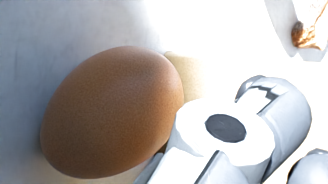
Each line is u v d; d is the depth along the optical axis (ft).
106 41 0.715
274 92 0.359
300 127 0.352
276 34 1.169
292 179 0.406
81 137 0.560
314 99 0.686
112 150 0.569
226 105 0.325
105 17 0.709
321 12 1.272
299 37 1.240
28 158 0.624
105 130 0.561
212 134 0.298
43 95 0.633
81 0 0.669
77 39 0.670
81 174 0.583
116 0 0.724
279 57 1.195
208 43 0.935
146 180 0.298
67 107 0.569
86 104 0.565
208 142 0.292
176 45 0.853
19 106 0.606
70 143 0.562
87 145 0.561
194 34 0.894
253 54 1.085
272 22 1.146
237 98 0.386
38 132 0.633
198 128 0.301
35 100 0.624
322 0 1.302
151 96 0.584
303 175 0.400
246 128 0.310
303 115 0.356
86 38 0.684
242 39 1.039
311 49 1.356
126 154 0.580
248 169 0.287
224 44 0.982
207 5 0.919
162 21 0.816
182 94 0.635
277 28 1.170
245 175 0.289
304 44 1.254
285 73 0.709
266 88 0.364
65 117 0.566
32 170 0.631
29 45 0.609
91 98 0.566
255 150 0.295
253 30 1.075
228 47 0.996
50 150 0.574
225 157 0.283
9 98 0.593
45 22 0.625
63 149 0.565
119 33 0.736
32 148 0.628
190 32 0.883
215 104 0.324
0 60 0.578
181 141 0.292
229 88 0.757
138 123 0.574
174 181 0.272
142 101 0.577
